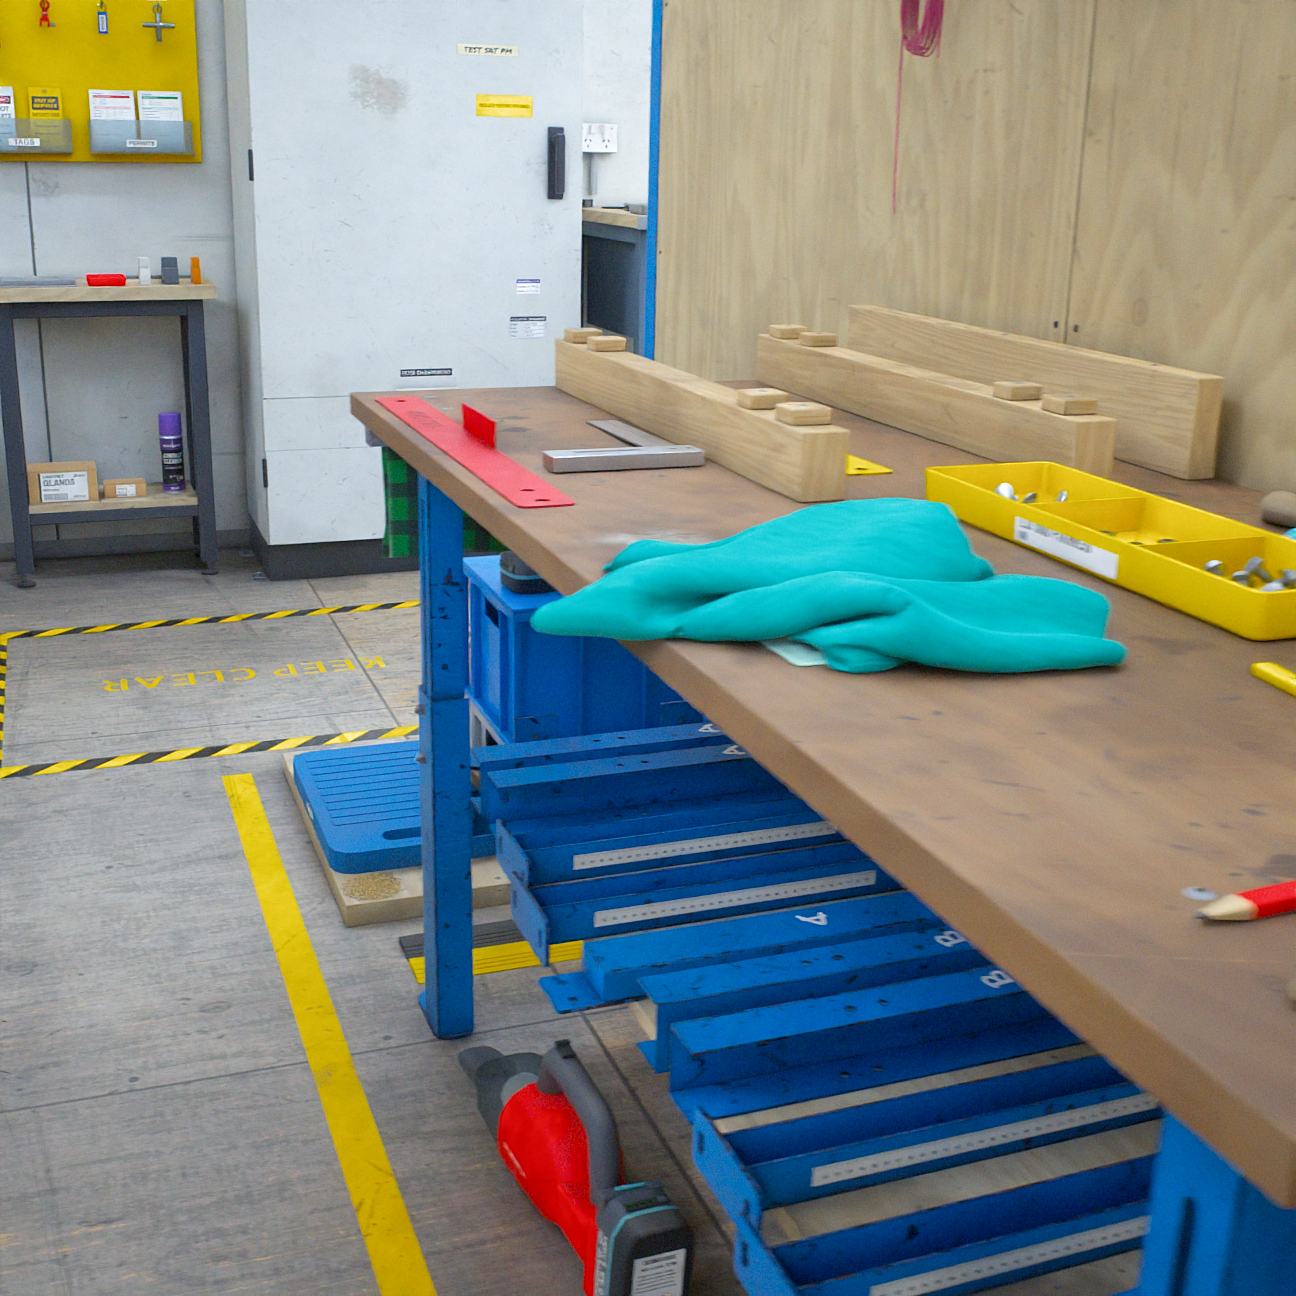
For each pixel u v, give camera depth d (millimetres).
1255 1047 498
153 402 4066
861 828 692
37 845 2423
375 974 2072
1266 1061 490
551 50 3735
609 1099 1810
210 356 4083
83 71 3770
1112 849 641
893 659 854
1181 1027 509
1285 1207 457
